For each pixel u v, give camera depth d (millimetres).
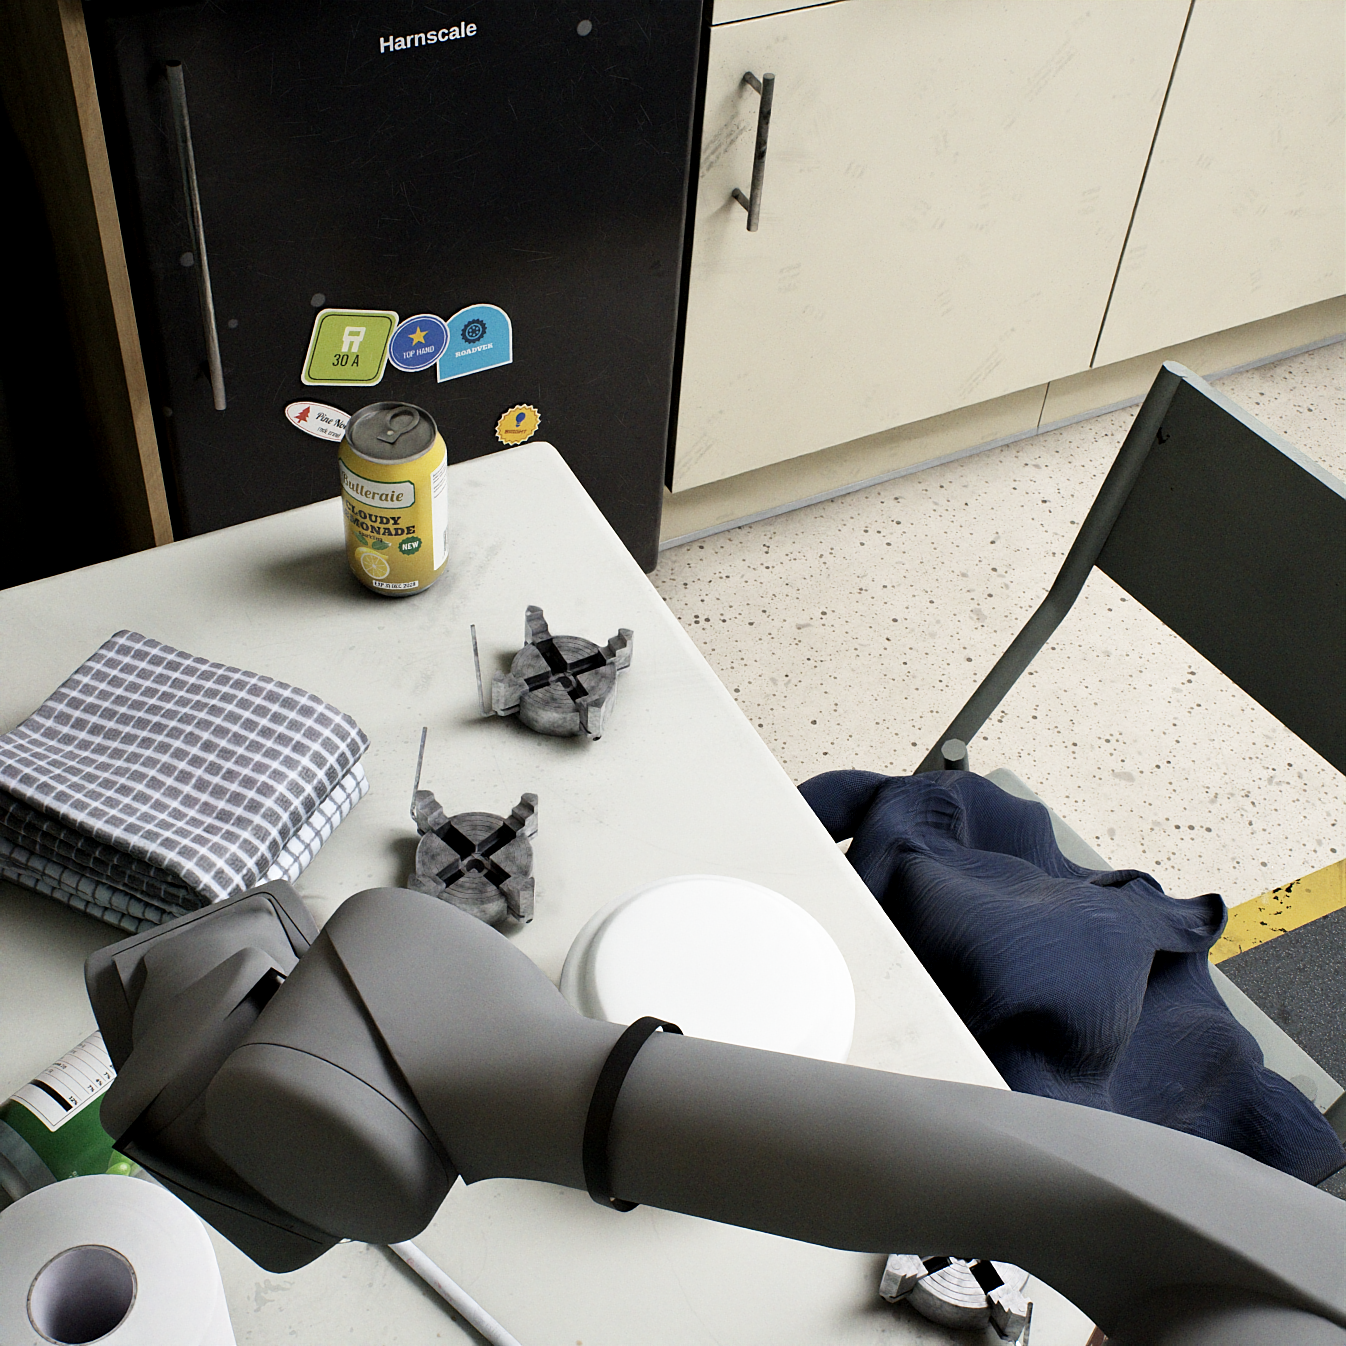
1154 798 2114
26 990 991
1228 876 2044
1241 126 2211
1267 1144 1239
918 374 2242
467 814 1061
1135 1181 395
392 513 1145
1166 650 2275
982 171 2060
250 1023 515
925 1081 413
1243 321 2477
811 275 2046
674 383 2080
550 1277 901
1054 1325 900
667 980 923
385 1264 900
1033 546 2388
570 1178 444
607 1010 913
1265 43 2133
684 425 2113
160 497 1810
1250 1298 395
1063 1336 897
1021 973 1213
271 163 1632
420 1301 889
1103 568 1413
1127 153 2150
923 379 2253
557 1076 442
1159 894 1422
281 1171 465
